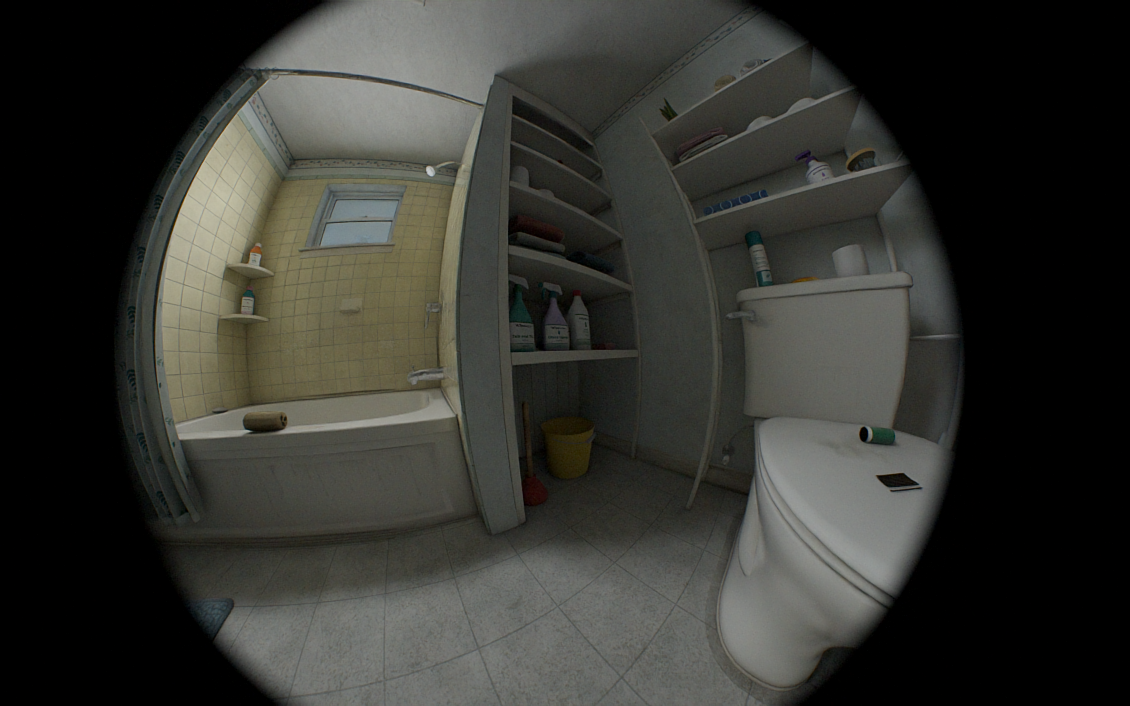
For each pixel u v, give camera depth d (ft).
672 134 1.031
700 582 0.637
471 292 1.469
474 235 1.430
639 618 0.549
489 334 1.574
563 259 1.998
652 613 0.555
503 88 1.225
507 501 1.686
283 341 1.820
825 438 0.306
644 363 2.899
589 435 2.711
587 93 1.479
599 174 2.749
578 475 2.721
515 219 1.980
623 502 1.967
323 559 0.629
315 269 2.090
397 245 3.121
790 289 0.678
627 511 1.787
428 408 2.068
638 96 1.269
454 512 1.749
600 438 3.770
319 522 0.865
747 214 0.823
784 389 0.832
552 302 2.330
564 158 2.433
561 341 2.332
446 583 0.900
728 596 0.390
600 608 0.702
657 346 2.665
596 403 3.890
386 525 1.289
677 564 0.890
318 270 2.138
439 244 3.671
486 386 1.575
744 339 1.183
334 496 1.039
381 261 2.978
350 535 1.021
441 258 3.748
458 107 1.644
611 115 1.921
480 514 1.765
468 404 1.495
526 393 3.542
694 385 2.172
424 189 3.171
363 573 0.712
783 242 0.824
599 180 2.865
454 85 1.129
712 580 0.603
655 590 0.730
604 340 3.595
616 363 3.401
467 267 1.430
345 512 1.076
